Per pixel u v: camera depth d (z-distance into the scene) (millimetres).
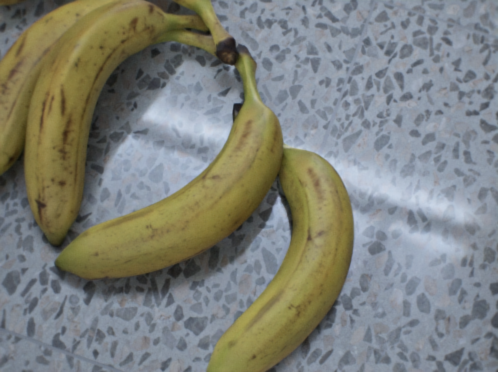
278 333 678
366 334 713
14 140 724
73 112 701
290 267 692
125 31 717
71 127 702
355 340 712
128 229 693
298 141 757
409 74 775
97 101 765
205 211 690
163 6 790
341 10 791
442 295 722
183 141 756
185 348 708
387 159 753
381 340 712
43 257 727
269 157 706
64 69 698
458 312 718
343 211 706
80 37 704
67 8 751
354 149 755
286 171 727
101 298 719
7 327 711
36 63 734
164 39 763
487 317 718
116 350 707
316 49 780
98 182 745
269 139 709
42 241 731
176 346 709
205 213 690
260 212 740
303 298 684
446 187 747
